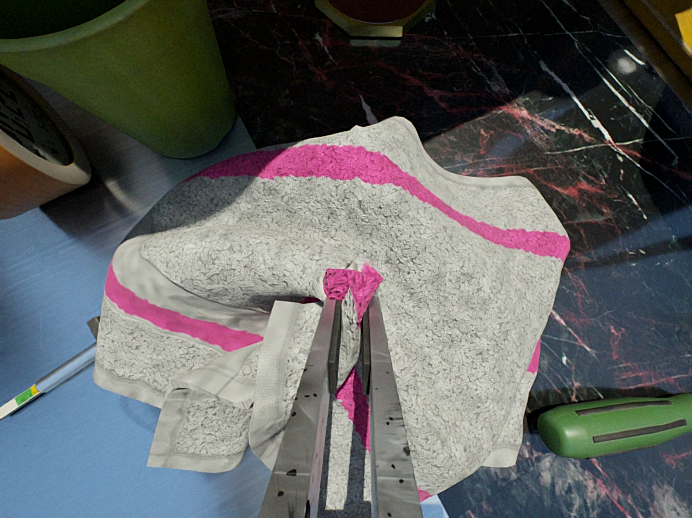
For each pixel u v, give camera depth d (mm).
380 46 234
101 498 168
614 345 193
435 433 134
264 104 220
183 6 123
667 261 206
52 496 168
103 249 197
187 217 174
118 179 207
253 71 225
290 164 161
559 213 211
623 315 198
